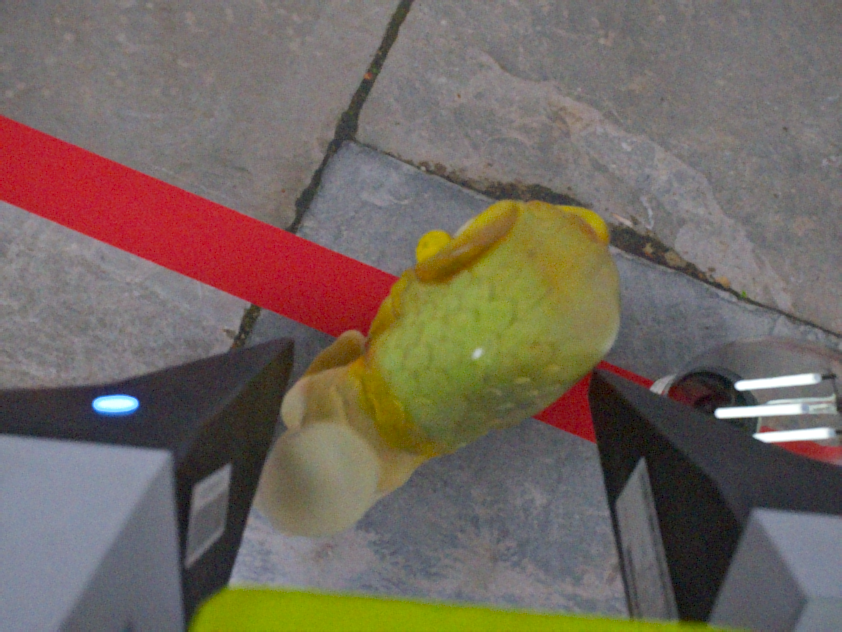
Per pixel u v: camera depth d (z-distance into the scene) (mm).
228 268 198
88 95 206
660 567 86
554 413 197
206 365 100
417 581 185
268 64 213
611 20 225
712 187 215
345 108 211
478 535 189
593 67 221
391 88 214
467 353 102
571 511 192
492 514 190
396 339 111
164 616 68
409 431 108
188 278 197
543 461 194
